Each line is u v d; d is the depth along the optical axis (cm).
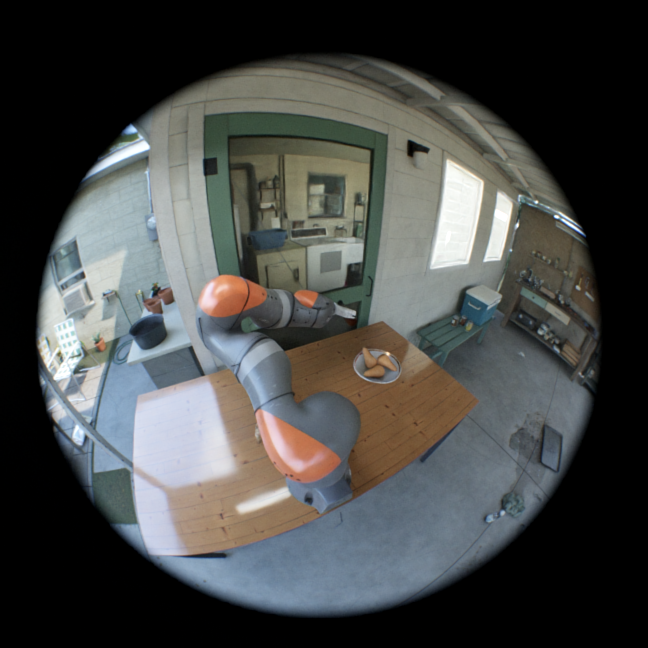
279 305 66.3
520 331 289.1
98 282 204.3
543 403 164.1
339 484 54.5
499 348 251.4
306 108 61.8
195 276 87.0
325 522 108.1
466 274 216.3
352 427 43.6
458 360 233.9
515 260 279.3
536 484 93.5
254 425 86.1
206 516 52.3
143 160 157.3
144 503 48.8
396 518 107.1
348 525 106.0
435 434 81.1
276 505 59.6
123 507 84.0
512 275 294.5
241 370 46.9
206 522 50.4
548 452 113.5
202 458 71.0
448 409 91.2
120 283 228.2
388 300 165.3
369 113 75.3
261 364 46.2
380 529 101.9
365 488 65.0
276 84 50.1
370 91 65.6
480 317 210.0
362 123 75.7
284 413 41.4
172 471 63.7
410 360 120.3
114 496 87.7
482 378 207.7
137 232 209.8
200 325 52.5
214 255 83.6
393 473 69.0
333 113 67.6
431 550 82.3
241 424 86.0
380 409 93.7
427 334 203.7
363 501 119.6
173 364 136.3
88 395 163.4
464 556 69.6
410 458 73.4
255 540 48.2
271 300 63.3
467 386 200.0
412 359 120.9
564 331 216.6
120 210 177.7
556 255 198.3
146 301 165.4
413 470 135.4
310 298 81.2
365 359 111.8
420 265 162.8
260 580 70.1
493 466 124.4
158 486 56.8
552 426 135.7
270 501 60.6
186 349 136.6
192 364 145.3
